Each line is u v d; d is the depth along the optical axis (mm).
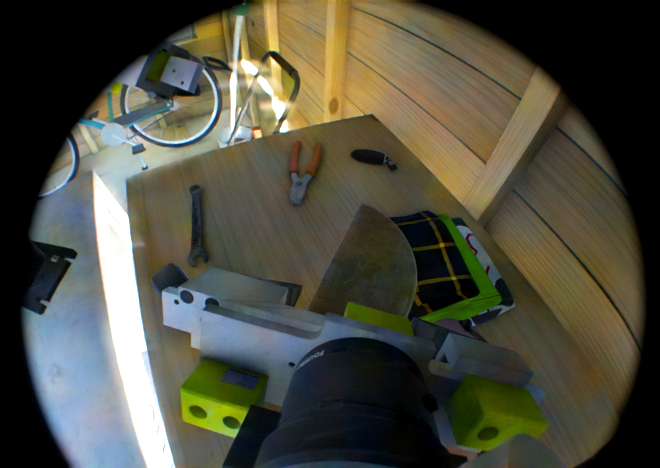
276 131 846
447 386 109
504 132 352
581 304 380
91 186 499
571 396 326
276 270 391
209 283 125
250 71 1522
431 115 513
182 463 274
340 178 487
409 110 556
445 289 359
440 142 519
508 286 400
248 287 132
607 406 319
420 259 383
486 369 128
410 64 493
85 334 359
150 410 1093
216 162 494
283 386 118
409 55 483
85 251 425
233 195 455
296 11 765
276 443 67
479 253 406
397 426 65
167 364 322
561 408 319
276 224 430
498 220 472
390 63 539
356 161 512
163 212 432
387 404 74
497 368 128
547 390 330
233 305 115
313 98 945
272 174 484
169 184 463
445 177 548
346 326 102
